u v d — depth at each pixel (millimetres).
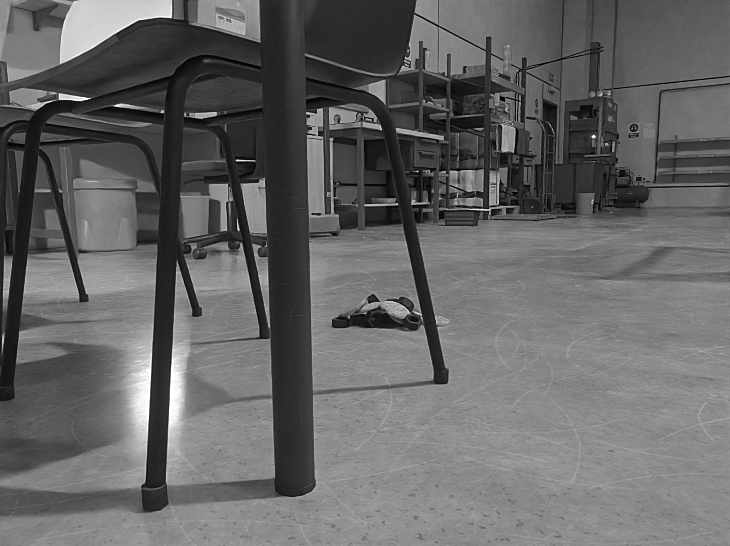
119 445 674
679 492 555
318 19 943
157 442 533
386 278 2018
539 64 9618
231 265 2452
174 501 548
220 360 1022
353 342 1138
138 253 3030
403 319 1262
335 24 915
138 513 528
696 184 10972
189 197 3505
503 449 653
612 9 11436
